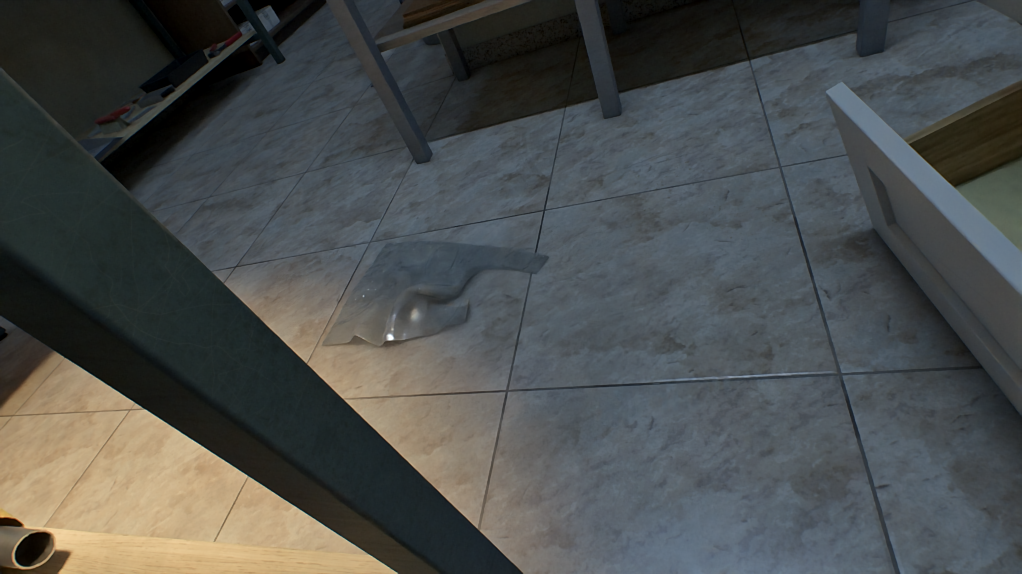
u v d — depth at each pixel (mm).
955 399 560
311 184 1579
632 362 737
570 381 753
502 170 1232
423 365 881
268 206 1581
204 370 185
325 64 2521
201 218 1709
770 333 692
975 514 488
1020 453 508
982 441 526
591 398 721
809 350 656
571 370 765
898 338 627
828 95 604
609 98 1186
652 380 706
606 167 1089
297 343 1051
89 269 155
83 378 1262
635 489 615
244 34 2809
